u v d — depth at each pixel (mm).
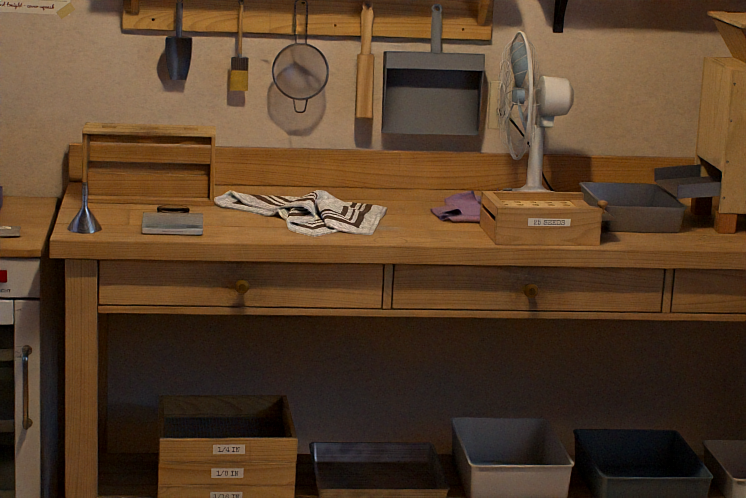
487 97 4131
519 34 3934
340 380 4263
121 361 4194
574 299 3658
